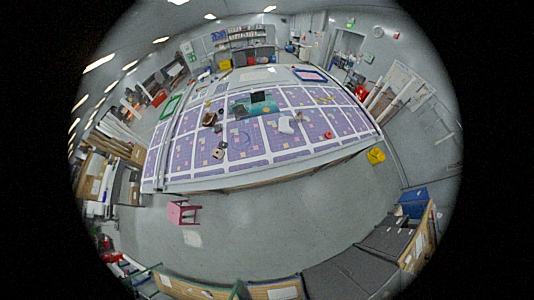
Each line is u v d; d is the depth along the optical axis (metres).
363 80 1.803
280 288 0.576
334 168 1.510
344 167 1.501
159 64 3.144
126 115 2.580
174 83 4.013
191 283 0.449
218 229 1.149
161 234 0.928
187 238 1.004
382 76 1.110
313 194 1.359
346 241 0.912
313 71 1.317
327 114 0.874
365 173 1.402
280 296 0.490
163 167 0.638
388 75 0.981
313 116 0.859
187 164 0.693
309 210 1.257
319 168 1.167
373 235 0.711
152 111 2.858
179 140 0.806
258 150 0.728
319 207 1.260
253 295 0.511
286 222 1.204
